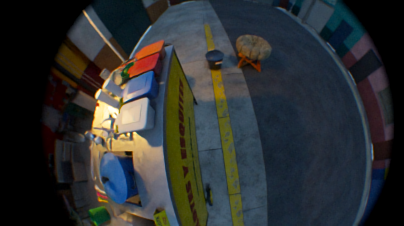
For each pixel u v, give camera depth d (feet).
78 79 1.517
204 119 4.255
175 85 1.801
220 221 3.164
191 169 2.123
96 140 0.968
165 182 0.992
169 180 1.053
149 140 1.113
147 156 1.065
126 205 0.859
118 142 1.104
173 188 1.118
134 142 1.106
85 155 3.687
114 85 1.002
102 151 1.059
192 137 2.753
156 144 1.102
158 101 1.240
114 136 1.083
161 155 1.070
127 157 1.156
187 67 5.002
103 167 0.801
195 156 2.735
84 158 3.612
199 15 7.405
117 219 0.608
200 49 5.402
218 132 4.117
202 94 4.544
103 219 0.530
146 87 1.009
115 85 1.025
